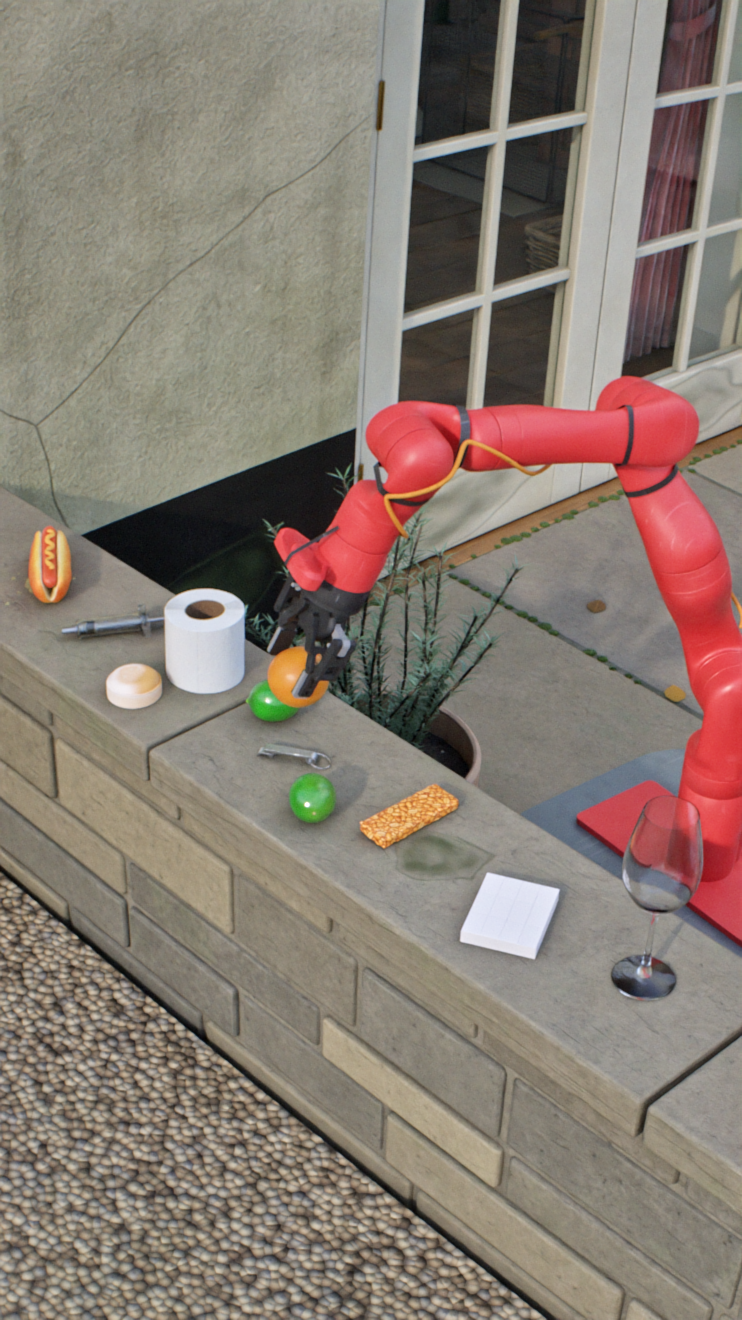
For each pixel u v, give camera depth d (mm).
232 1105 2466
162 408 2926
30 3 2305
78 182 2548
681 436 2075
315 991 2311
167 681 2378
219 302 2888
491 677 3435
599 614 3633
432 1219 2365
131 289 2739
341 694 2624
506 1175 2211
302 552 1985
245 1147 2414
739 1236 1952
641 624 3619
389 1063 2271
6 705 2543
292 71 2719
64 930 2687
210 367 2954
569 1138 2075
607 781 2725
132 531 3024
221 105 2658
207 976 2480
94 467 2887
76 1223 2292
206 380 2963
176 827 2372
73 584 2537
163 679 2381
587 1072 1942
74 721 2366
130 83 2511
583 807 2674
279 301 2984
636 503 2189
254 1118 2453
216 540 3186
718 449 4225
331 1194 2369
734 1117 1897
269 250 2903
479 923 2057
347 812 2208
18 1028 2532
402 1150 2331
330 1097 2408
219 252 2828
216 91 2635
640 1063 1944
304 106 2779
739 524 3962
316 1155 2416
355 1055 2304
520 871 2156
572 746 3296
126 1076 2486
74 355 2729
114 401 2841
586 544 3834
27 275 2577
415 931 2064
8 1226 2277
